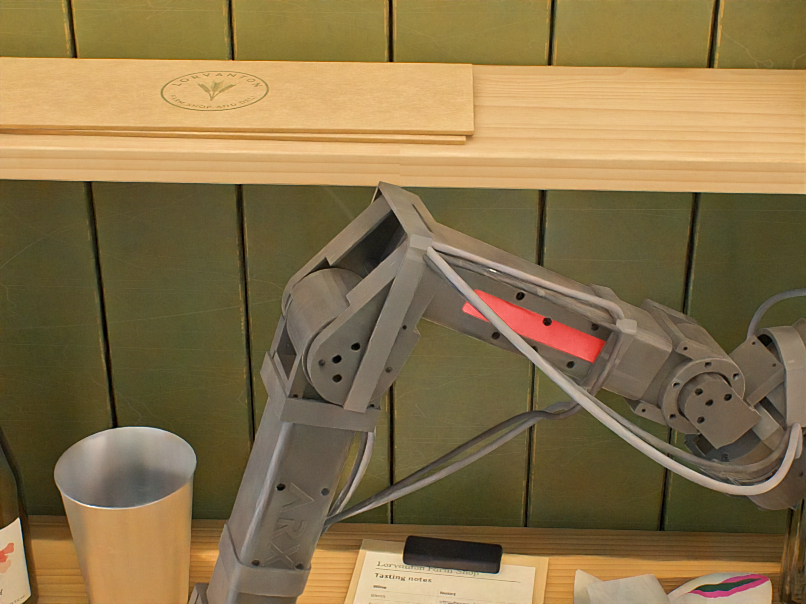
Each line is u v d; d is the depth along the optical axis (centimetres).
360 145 103.8
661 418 102.8
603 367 98.0
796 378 104.4
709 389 101.4
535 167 102.7
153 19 116.7
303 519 98.9
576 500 137.3
